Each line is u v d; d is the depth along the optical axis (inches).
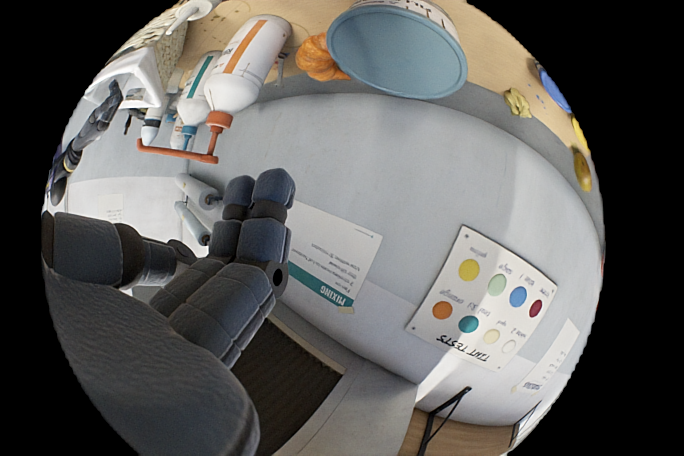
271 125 17.73
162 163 28.86
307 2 2.31
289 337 15.44
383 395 10.84
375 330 14.13
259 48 4.51
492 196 8.15
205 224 29.91
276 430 6.91
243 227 2.41
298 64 7.19
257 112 18.93
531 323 5.96
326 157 14.60
